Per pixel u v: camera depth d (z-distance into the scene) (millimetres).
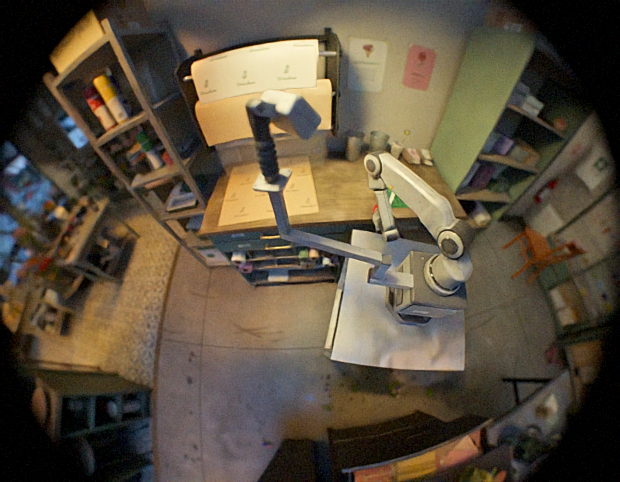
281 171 322
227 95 560
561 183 1023
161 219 1019
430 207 369
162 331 1390
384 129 1010
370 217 819
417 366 506
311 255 1089
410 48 549
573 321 791
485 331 1211
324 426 1000
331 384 1175
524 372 894
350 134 986
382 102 851
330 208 856
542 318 1110
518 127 725
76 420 407
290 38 532
